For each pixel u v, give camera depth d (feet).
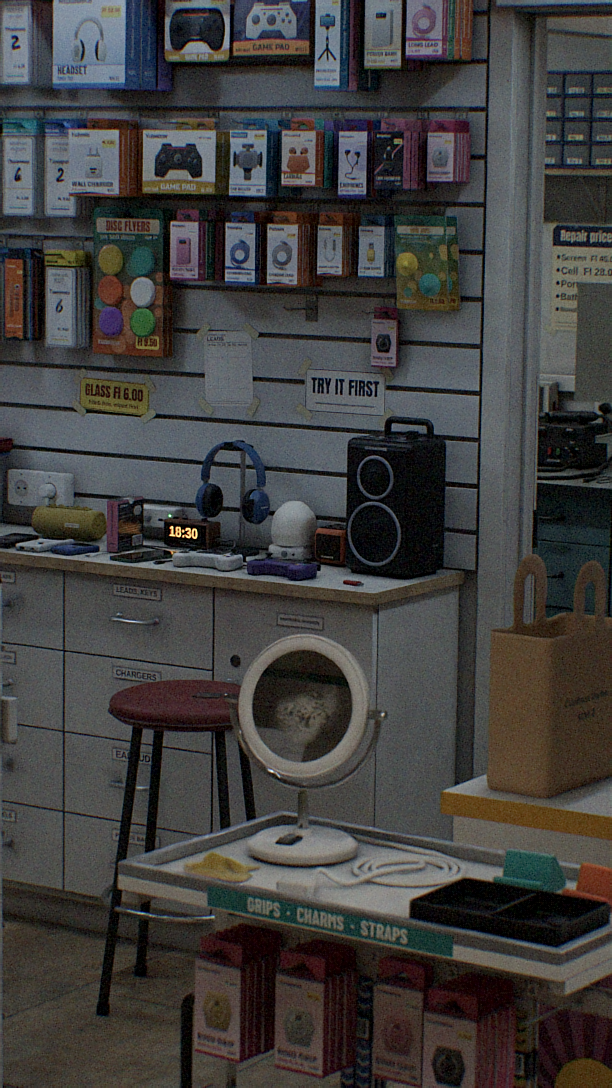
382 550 18.947
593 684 11.842
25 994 18.704
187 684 18.585
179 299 20.403
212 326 20.269
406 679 18.842
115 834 19.780
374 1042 9.450
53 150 20.538
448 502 19.348
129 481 20.838
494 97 18.789
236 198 20.077
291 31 19.087
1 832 14.685
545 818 11.465
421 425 19.123
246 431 20.209
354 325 19.605
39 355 21.172
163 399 20.582
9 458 21.444
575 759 11.780
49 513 20.646
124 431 20.812
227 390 20.255
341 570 19.298
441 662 19.242
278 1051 9.527
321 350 19.779
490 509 19.163
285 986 9.479
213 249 19.867
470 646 19.456
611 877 9.102
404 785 18.947
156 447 20.666
